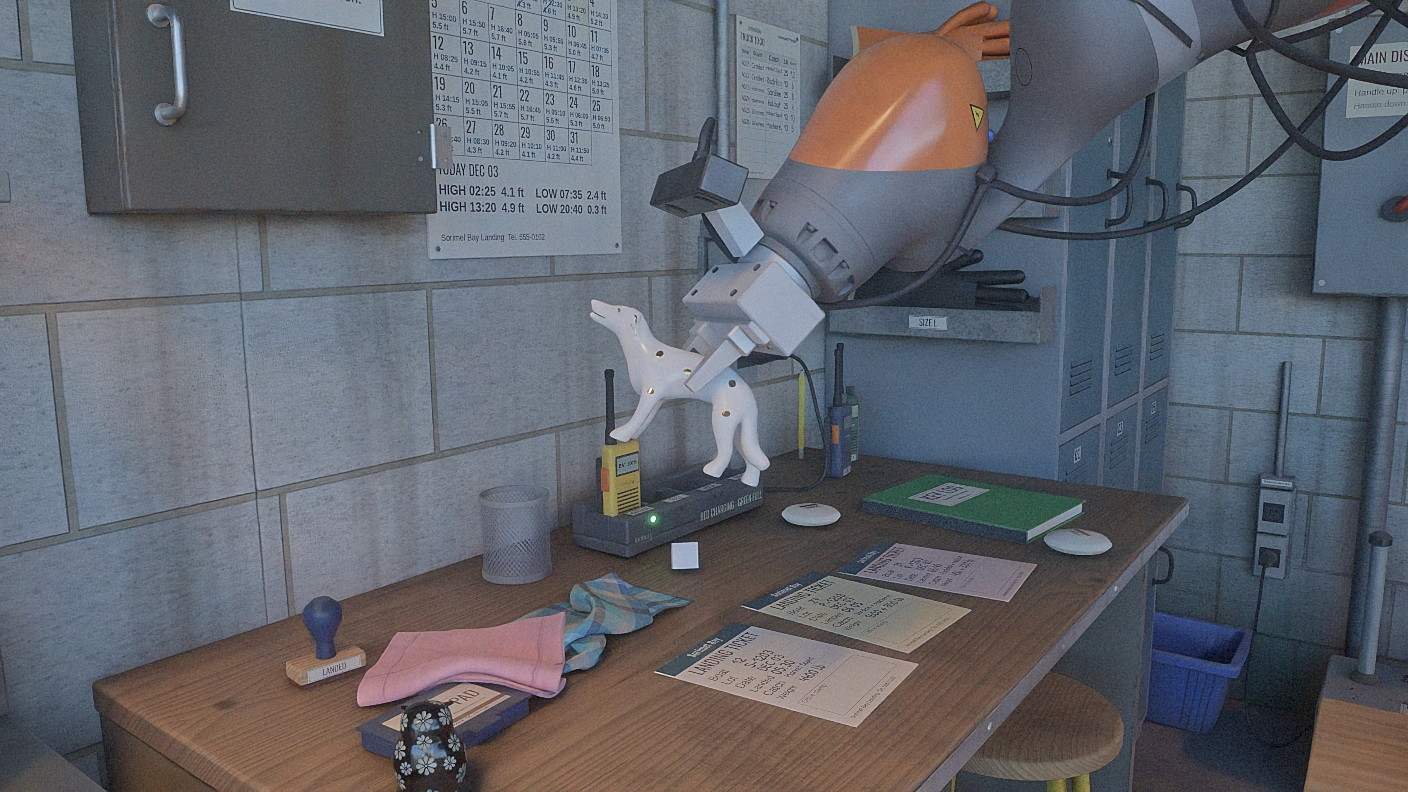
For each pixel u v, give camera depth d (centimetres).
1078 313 171.7
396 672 86.5
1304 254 247.0
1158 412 229.9
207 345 95.4
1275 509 252.8
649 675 89.7
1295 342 250.7
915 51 70.4
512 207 124.8
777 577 115.4
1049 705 135.3
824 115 71.9
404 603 108.0
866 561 120.4
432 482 118.9
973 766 123.3
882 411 186.4
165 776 82.3
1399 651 244.9
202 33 83.9
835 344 190.5
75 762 88.4
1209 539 269.2
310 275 103.7
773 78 169.6
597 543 124.2
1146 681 247.2
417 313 115.1
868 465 171.7
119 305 88.5
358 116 96.9
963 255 165.9
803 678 88.5
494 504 112.5
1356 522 247.4
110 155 81.2
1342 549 250.0
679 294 154.4
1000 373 171.7
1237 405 260.8
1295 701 260.9
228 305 96.8
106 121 80.9
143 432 91.2
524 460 130.8
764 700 84.4
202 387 95.4
